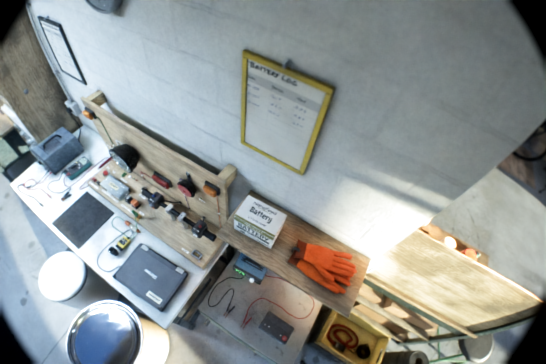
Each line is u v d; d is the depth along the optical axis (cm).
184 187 108.2
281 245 97.1
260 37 57.2
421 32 40.2
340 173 74.4
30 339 161.7
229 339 185.2
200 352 178.0
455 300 112.3
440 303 120.8
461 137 48.6
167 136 116.0
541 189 308.6
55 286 137.2
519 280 230.7
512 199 291.4
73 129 169.8
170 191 136.4
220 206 113.6
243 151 92.5
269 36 55.8
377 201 74.3
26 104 132.4
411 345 192.7
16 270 188.9
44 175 145.0
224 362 176.1
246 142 86.2
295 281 90.2
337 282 91.4
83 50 102.5
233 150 95.5
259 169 95.2
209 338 184.0
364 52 47.8
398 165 61.8
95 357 116.9
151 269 122.1
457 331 130.3
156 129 117.0
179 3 61.3
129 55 87.8
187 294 120.7
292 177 87.9
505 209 281.2
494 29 33.6
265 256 94.1
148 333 138.9
